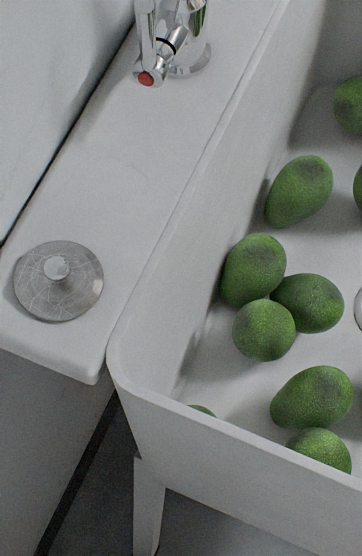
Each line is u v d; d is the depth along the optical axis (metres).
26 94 0.654
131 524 1.484
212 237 0.883
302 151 1.126
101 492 1.505
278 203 1.036
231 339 1.015
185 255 0.794
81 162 0.746
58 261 0.676
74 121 0.776
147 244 0.714
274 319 0.921
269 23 0.814
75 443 1.339
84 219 0.723
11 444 0.994
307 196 1.015
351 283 1.049
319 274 1.053
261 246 0.963
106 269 0.704
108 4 0.746
